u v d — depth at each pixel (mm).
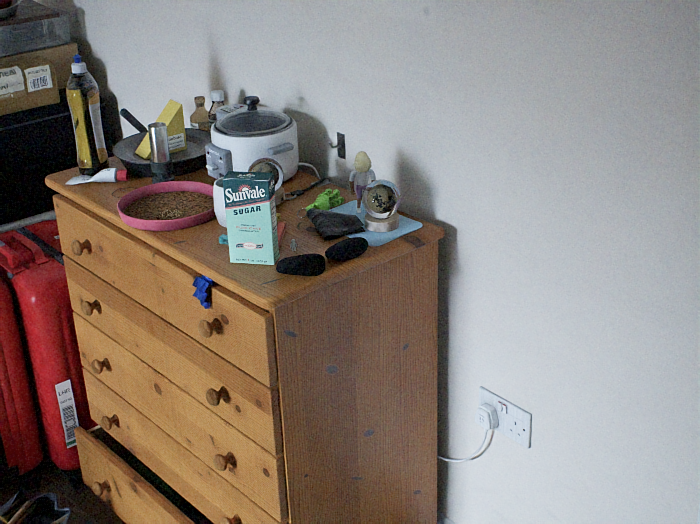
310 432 2065
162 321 2225
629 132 1719
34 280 2629
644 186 1729
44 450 2903
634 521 1991
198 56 2739
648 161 1707
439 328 2285
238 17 2532
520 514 2262
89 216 2350
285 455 2038
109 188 2375
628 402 1908
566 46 1767
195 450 2304
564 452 2088
